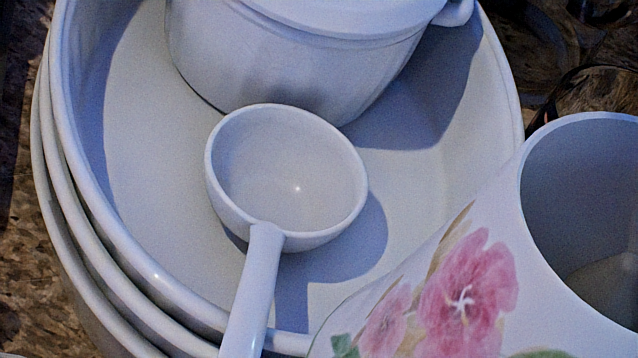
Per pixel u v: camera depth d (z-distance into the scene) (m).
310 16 0.730
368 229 0.779
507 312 0.486
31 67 0.854
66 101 0.708
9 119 0.826
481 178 0.781
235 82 0.772
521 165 0.499
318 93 0.770
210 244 0.745
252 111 0.755
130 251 0.663
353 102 0.790
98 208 0.672
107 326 0.695
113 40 0.808
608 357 0.473
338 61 0.754
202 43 0.768
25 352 0.741
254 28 0.744
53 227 0.716
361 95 0.786
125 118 0.778
